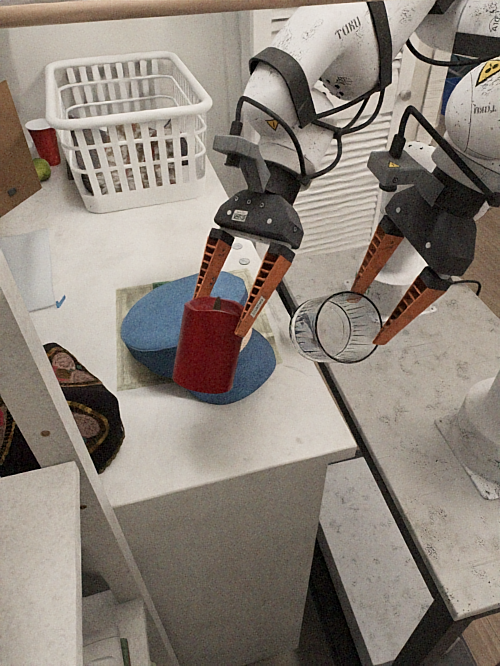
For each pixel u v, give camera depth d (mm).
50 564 378
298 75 496
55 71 1393
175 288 768
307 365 790
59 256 1038
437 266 464
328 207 1705
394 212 521
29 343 357
